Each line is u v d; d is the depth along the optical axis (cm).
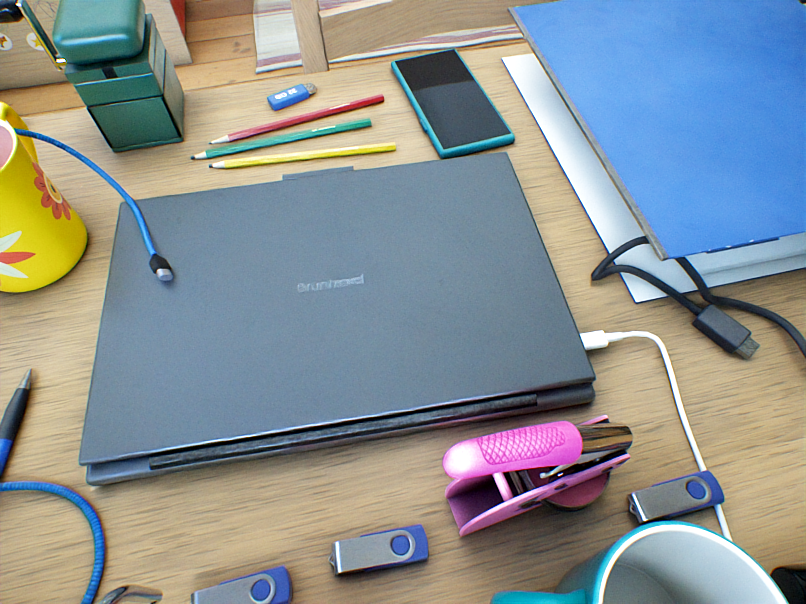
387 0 59.2
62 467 33.4
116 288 38.0
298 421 32.5
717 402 35.2
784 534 30.8
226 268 38.8
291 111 51.9
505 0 62.8
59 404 35.7
